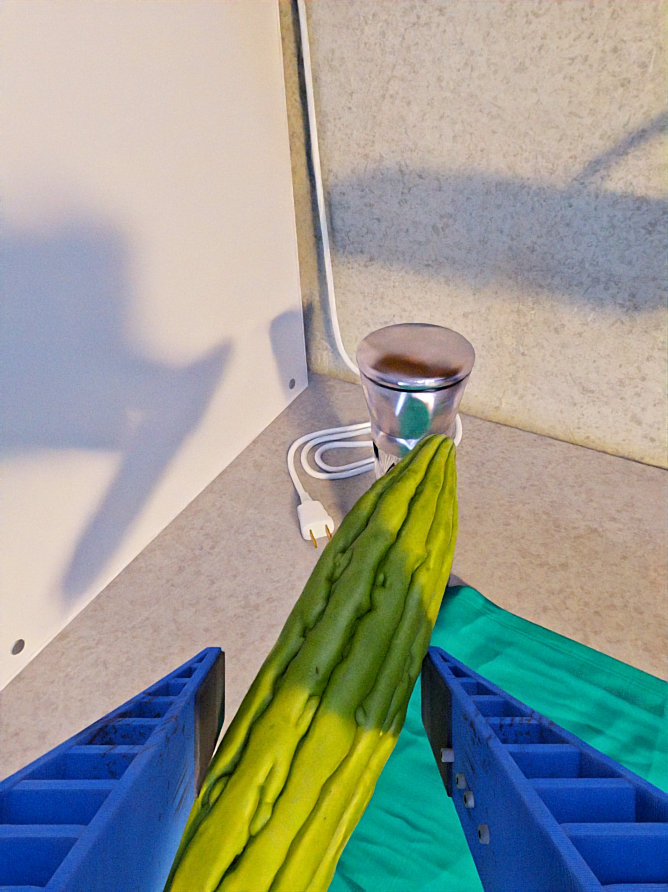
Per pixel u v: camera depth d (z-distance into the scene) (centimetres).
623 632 42.7
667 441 55.9
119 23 35.9
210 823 13.6
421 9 47.0
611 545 48.6
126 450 45.9
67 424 40.5
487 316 58.1
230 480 56.6
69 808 8.8
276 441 60.6
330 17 50.6
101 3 34.6
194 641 43.9
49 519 41.3
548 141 47.5
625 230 48.2
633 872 7.6
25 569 40.7
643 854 7.6
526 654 41.7
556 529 50.2
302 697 14.2
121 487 46.5
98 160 37.1
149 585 47.9
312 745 13.8
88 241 38.1
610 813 8.9
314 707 14.2
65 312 38.0
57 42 33.0
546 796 8.9
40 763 9.6
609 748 36.8
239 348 54.8
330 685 14.3
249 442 60.4
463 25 46.2
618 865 7.6
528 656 41.6
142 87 38.5
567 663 41.1
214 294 49.8
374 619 14.9
